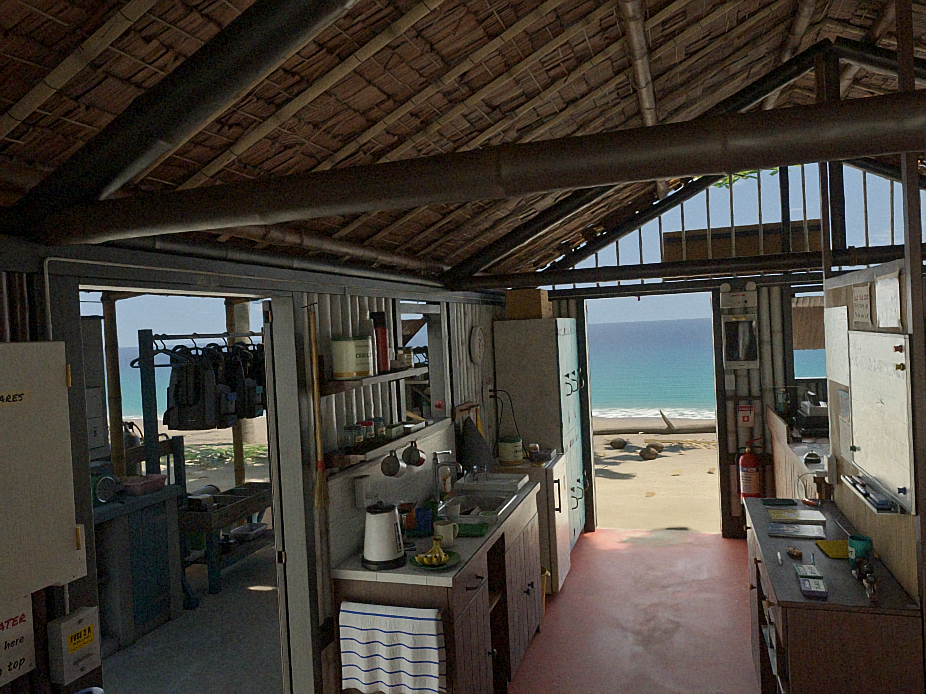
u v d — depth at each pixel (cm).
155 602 414.3
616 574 468.0
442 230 369.7
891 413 218.1
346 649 251.1
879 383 230.1
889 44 349.5
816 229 512.4
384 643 244.9
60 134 154.7
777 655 247.1
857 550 235.3
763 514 304.1
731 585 438.8
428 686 241.9
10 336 141.5
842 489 299.3
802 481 375.4
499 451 448.8
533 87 255.2
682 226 539.5
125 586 392.7
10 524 119.3
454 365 408.7
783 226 511.1
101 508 383.3
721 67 331.8
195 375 485.8
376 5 165.6
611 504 648.7
